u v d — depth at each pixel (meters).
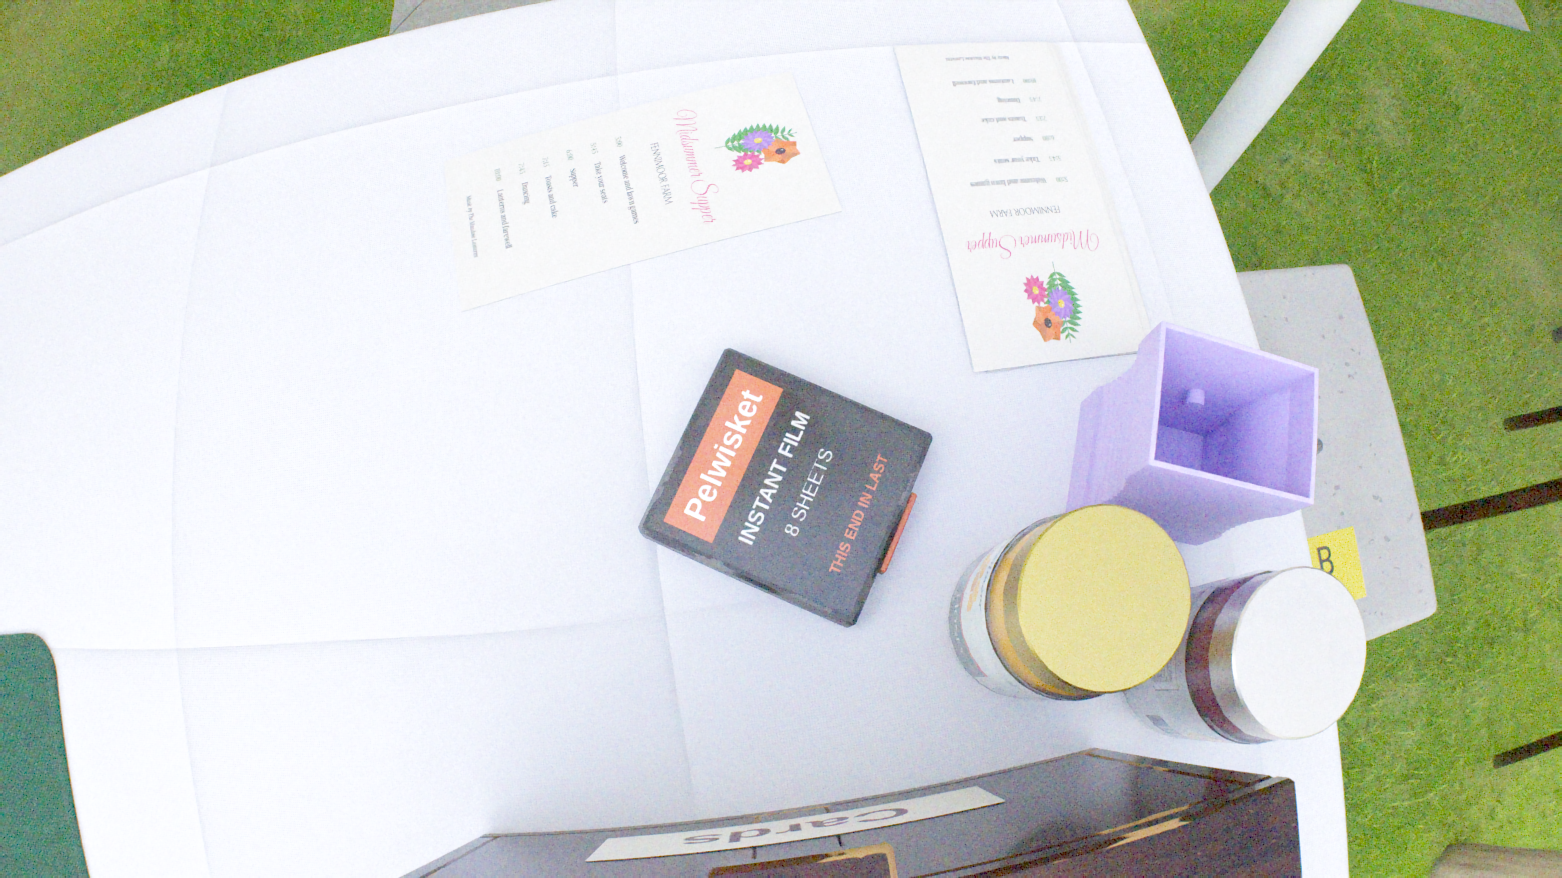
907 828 0.291
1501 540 1.185
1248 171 1.366
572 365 0.438
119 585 0.390
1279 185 1.363
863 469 0.409
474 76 0.491
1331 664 0.287
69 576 0.388
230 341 0.436
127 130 0.481
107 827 0.346
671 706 0.392
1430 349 1.285
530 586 0.405
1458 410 1.254
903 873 0.226
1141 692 0.366
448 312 0.445
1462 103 1.479
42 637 0.375
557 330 0.443
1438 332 1.297
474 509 0.415
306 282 0.448
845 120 0.486
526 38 0.500
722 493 0.404
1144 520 0.302
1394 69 1.484
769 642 0.402
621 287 0.451
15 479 0.402
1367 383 0.868
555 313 0.446
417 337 0.440
